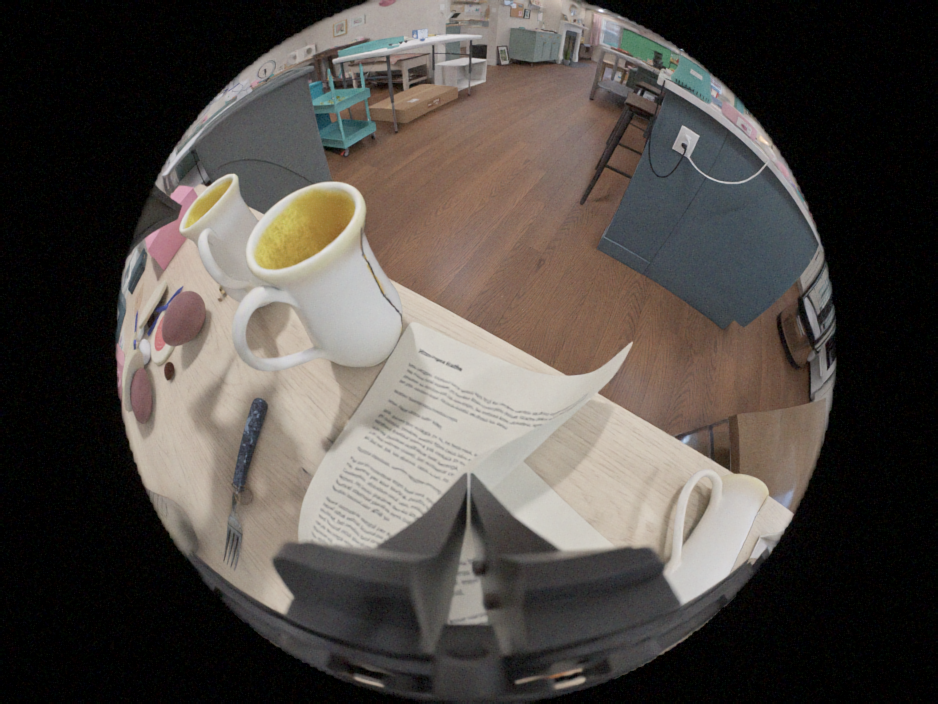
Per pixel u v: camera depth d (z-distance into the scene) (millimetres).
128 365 144
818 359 912
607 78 3444
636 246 1154
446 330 260
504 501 196
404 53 2030
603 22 3082
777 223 564
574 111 2141
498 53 2778
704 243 909
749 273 834
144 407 172
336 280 141
